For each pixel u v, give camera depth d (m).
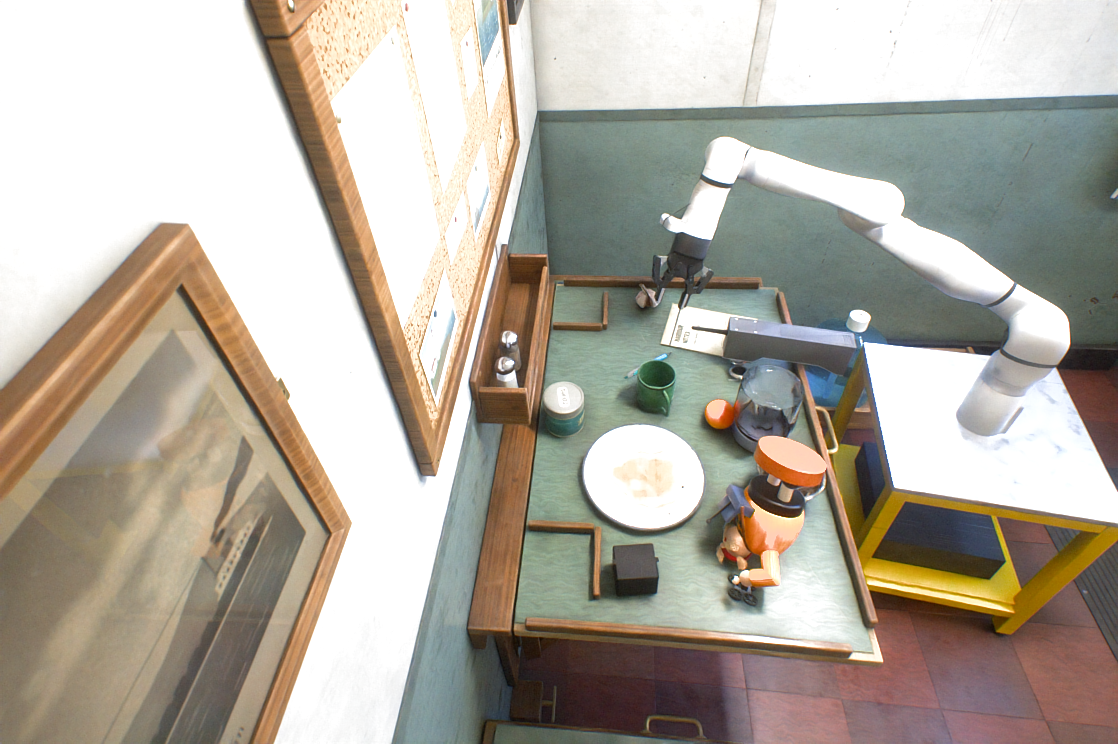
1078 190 1.899
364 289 0.576
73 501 0.279
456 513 0.978
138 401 0.312
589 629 1.035
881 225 1.271
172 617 0.343
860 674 1.668
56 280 0.278
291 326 0.468
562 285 1.699
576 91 1.798
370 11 0.578
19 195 0.261
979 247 2.056
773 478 1.085
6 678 0.253
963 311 2.241
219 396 0.373
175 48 0.348
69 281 0.284
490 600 1.098
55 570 0.272
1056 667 1.669
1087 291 2.144
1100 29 1.604
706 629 1.050
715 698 1.640
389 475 0.680
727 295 1.636
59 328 0.280
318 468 0.480
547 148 1.927
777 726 1.593
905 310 2.258
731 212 2.033
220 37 0.385
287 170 0.460
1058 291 2.152
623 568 1.061
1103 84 1.692
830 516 1.184
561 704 1.644
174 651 0.345
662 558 1.137
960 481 1.402
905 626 1.747
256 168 0.422
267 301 0.436
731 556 1.103
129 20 0.317
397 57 0.645
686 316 1.580
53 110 0.276
